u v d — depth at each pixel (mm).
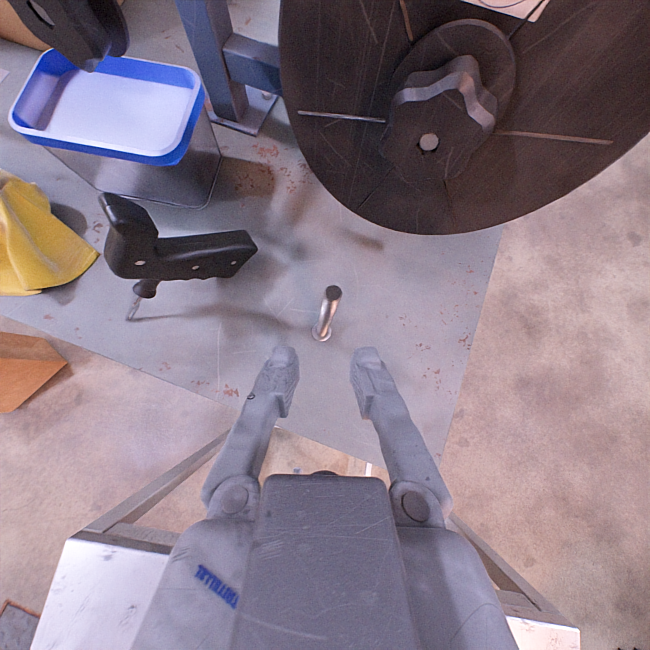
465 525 402
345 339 298
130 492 1022
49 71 261
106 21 171
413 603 55
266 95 354
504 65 123
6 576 954
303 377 288
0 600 939
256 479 97
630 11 103
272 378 143
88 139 235
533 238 1304
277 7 403
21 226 272
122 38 180
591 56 118
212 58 280
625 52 113
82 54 172
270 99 360
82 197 326
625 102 127
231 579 59
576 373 1169
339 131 197
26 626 926
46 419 1068
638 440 1116
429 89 123
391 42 138
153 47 380
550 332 1205
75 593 232
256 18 397
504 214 212
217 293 305
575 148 152
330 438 276
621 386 1162
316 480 59
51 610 229
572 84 128
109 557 238
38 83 255
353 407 283
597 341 1202
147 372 284
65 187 328
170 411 1088
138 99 268
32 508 1001
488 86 131
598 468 1088
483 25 114
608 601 990
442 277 317
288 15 143
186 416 1085
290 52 160
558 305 1234
